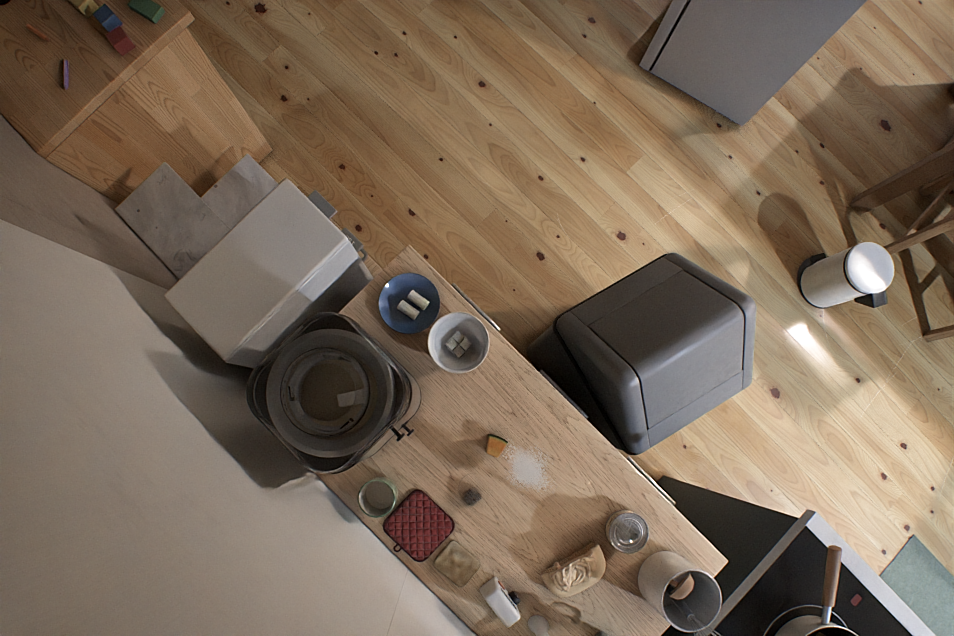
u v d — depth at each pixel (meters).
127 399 0.694
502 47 2.075
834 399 2.002
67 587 0.380
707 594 1.015
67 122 1.273
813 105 2.094
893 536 1.967
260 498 0.793
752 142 2.073
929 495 1.983
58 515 0.430
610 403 1.261
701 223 2.041
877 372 2.015
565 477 1.109
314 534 0.849
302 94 2.039
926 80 2.120
